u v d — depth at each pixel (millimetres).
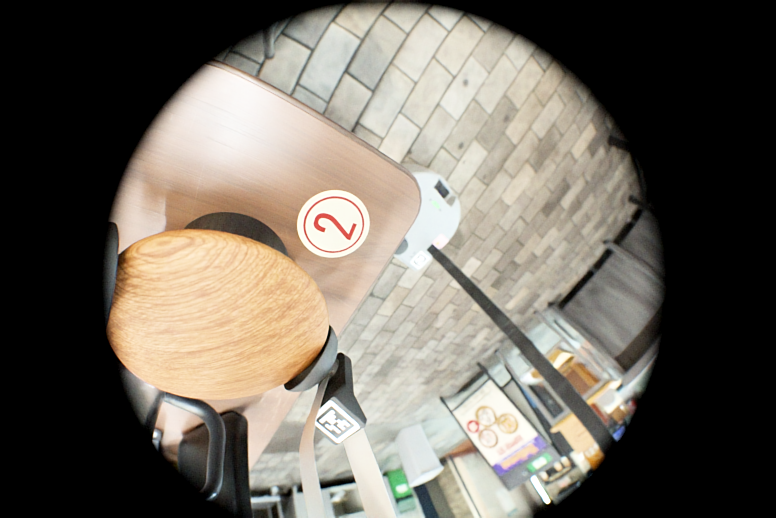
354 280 178
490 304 688
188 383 94
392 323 1418
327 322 110
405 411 2268
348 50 626
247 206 125
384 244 168
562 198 1282
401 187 148
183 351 82
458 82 771
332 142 120
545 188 1192
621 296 1573
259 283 83
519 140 981
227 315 82
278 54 575
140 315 71
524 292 1715
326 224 145
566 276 1811
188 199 112
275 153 115
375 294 1236
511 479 1768
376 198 146
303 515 2339
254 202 125
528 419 1778
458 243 1217
